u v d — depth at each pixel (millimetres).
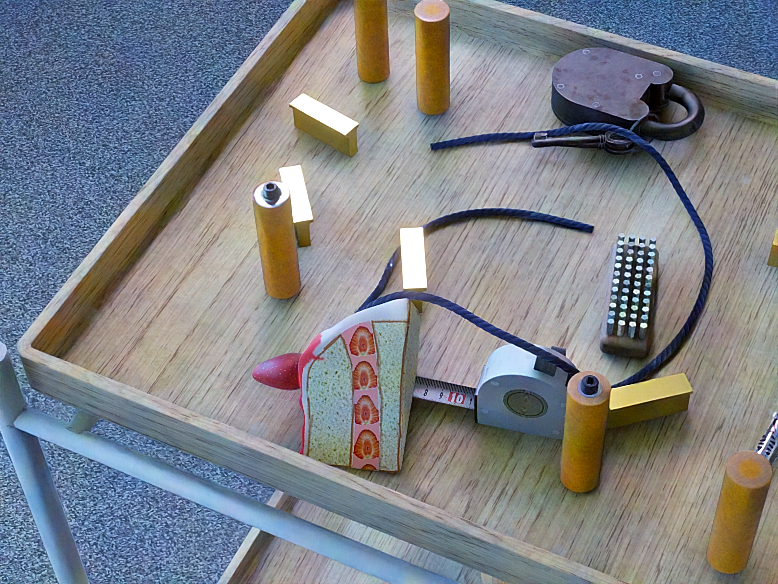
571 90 1133
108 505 1849
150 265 1075
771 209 1092
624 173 1119
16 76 2357
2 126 2285
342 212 1103
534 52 1207
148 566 1793
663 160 1096
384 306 949
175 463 1886
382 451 953
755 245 1070
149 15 2441
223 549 1805
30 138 2267
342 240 1085
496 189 1113
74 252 2117
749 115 1154
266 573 1509
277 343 1027
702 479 947
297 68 1204
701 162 1124
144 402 961
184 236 1092
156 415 962
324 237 1087
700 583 901
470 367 1009
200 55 2375
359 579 1501
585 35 1177
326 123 1126
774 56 2334
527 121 1158
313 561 1516
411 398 980
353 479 920
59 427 1008
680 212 1093
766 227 1081
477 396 955
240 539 1813
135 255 1080
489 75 1192
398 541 1527
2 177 2216
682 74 1161
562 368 929
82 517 1839
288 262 1026
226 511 968
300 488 945
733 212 1091
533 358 935
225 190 1120
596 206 1099
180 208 1110
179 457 1892
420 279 1026
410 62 1205
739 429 971
